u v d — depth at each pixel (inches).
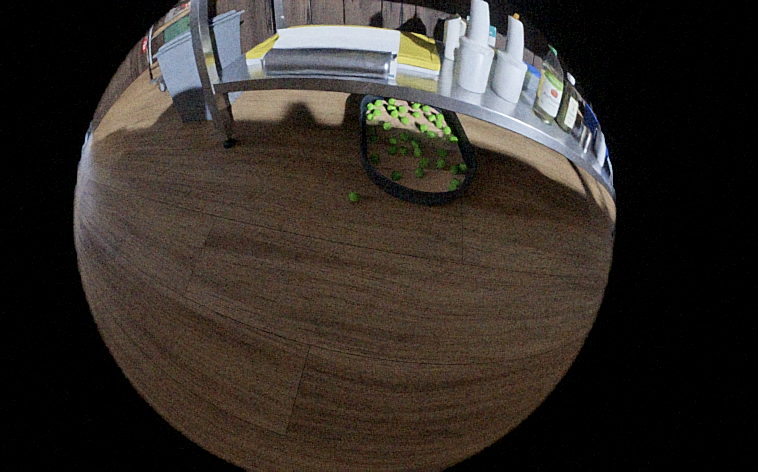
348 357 17.47
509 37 14.40
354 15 31.62
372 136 28.10
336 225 23.90
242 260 21.97
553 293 18.59
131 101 53.43
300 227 23.82
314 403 15.22
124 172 30.23
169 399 12.78
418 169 25.21
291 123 32.58
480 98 19.64
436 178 25.83
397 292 20.33
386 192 24.89
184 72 26.07
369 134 29.63
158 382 13.69
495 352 16.50
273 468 9.90
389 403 15.10
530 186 26.66
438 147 28.54
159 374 14.40
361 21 32.48
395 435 13.17
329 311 19.58
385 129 29.92
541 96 16.99
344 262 21.90
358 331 18.64
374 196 25.65
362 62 18.93
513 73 17.18
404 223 23.91
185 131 33.91
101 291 17.95
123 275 20.09
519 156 29.78
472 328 18.10
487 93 20.52
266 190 26.30
